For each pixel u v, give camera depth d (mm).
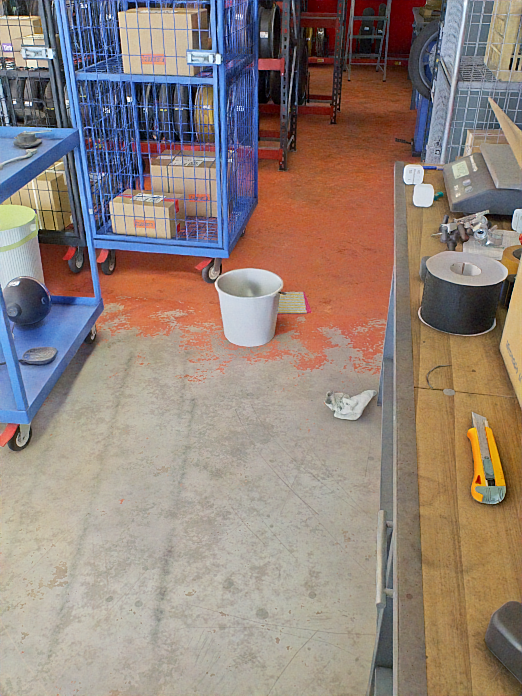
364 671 1484
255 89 3367
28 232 2911
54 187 3126
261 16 4440
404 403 922
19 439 2093
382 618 1208
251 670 1484
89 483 1997
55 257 3440
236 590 1669
